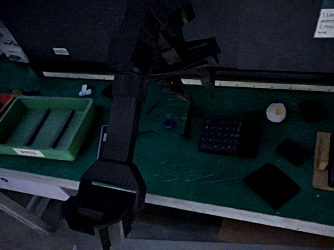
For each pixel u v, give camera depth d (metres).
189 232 1.386
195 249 0.733
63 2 0.735
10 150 0.773
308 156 0.640
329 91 0.735
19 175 0.796
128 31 0.396
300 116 0.713
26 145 0.796
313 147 0.655
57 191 0.848
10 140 0.833
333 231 0.567
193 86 0.842
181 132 0.747
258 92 0.784
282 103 0.747
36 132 0.828
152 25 0.402
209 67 0.488
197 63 0.481
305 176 0.617
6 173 0.812
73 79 0.961
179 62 0.483
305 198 0.589
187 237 1.373
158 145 0.735
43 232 1.516
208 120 0.735
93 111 0.812
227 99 0.789
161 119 0.786
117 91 0.404
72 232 0.366
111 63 0.413
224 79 0.795
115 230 0.365
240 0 0.606
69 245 1.451
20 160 0.786
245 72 0.754
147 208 1.499
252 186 0.618
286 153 0.643
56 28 0.814
